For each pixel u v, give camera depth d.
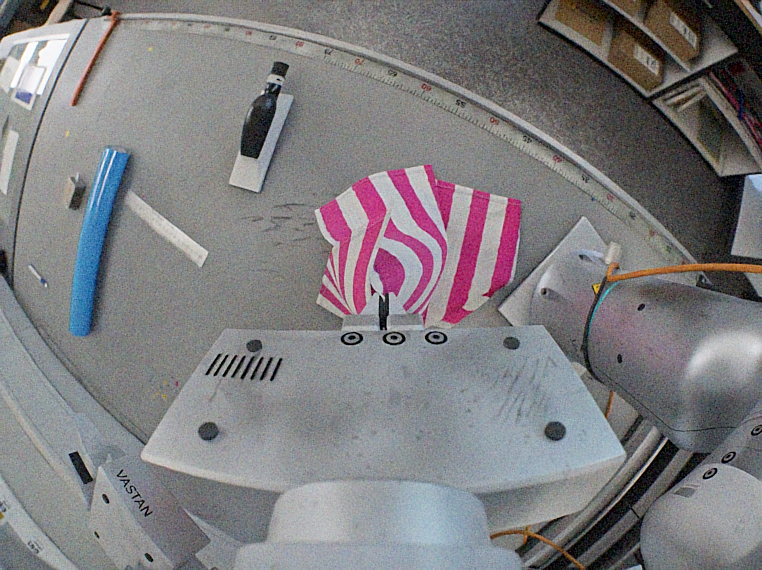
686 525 0.052
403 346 0.107
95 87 0.396
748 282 1.107
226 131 0.394
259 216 0.409
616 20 0.888
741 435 0.063
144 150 0.408
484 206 0.380
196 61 0.378
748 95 0.564
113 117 0.404
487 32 1.103
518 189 0.375
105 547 0.110
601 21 0.920
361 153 0.385
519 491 0.058
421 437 0.072
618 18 0.866
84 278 0.411
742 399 0.091
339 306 0.379
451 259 0.392
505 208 0.375
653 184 1.131
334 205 0.365
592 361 0.262
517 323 0.392
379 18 1.134
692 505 0.057
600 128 1.124
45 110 0.423
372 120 0.377
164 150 0.405
